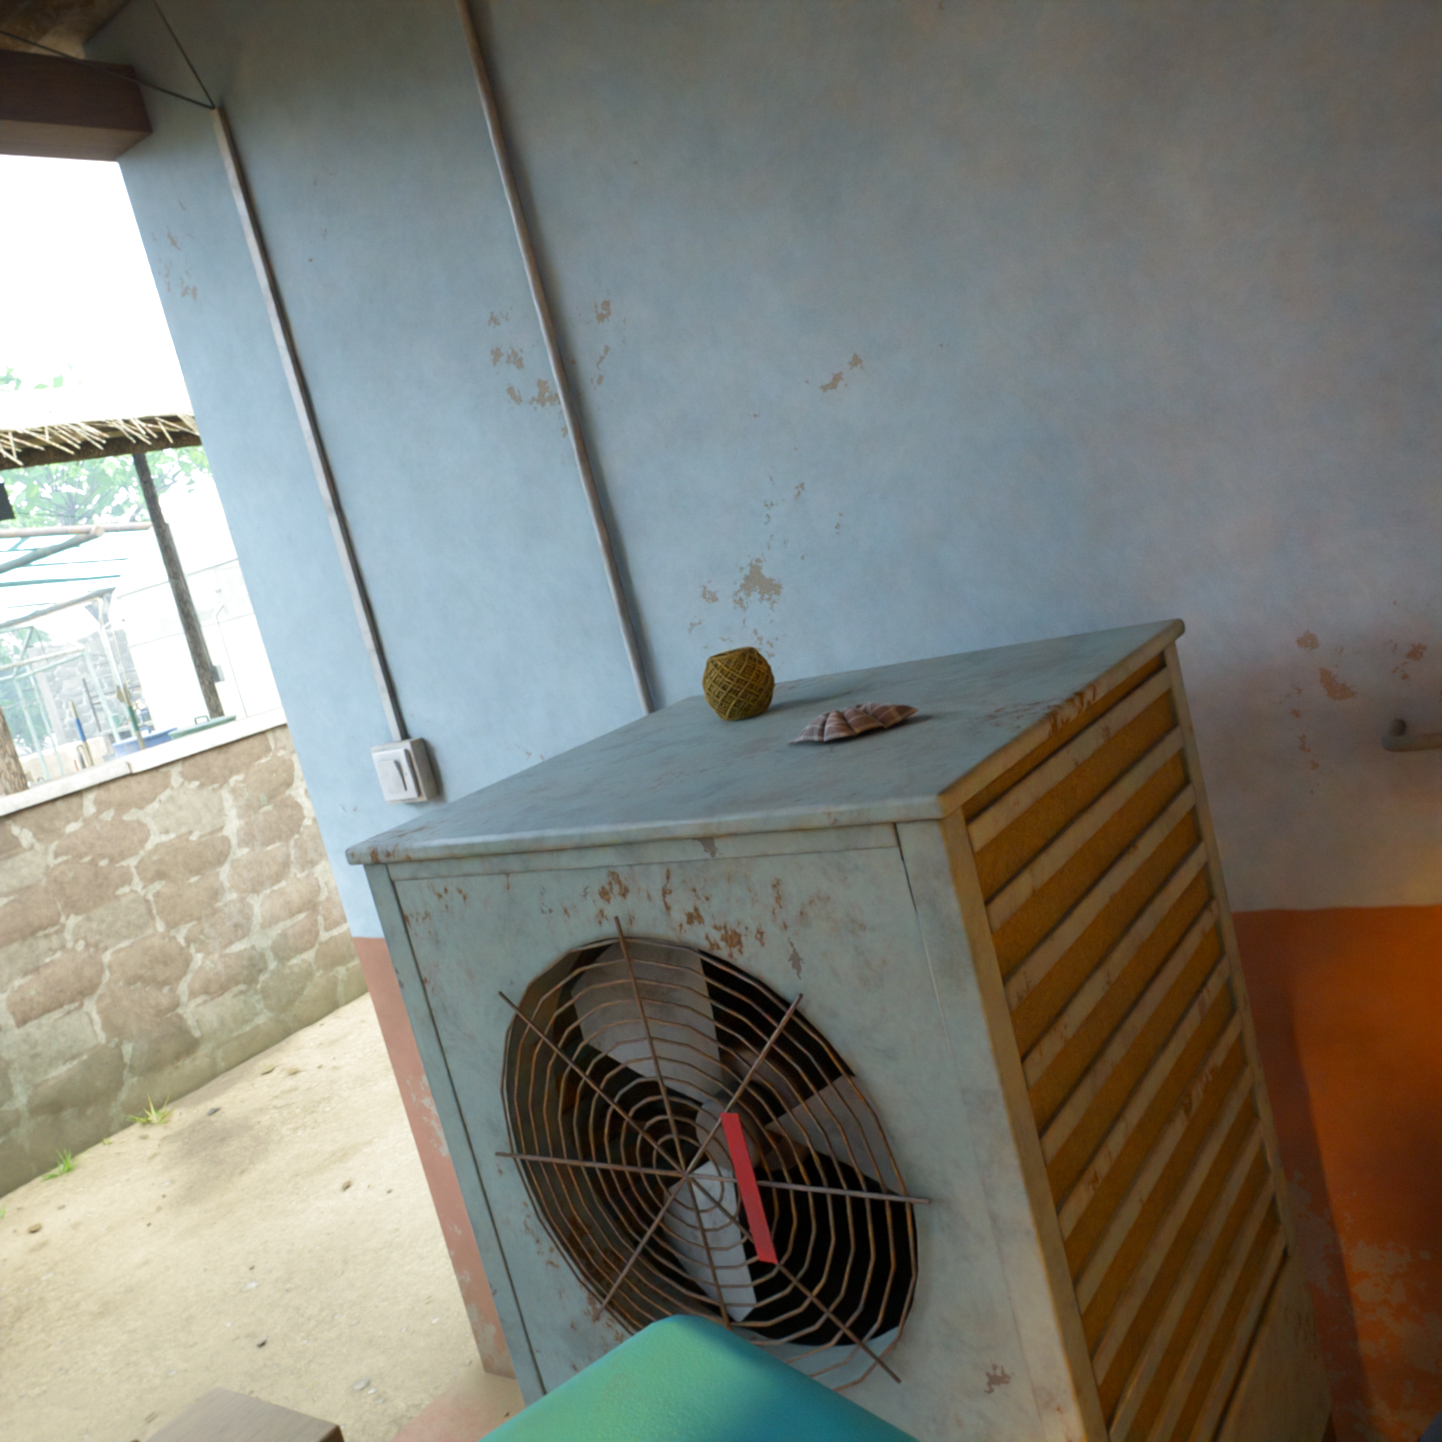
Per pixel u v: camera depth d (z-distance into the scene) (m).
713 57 1.666
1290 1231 1.425
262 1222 3.642
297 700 2.464
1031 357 1.542
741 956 1.047
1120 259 1.460
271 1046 5.118
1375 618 1.410
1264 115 1.347
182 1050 4.827
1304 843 1.512
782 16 1.602
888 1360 1.071
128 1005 4.686
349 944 5.455
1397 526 1.376
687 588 1.901
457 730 2.244
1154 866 1.245
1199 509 1.482
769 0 1.606
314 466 2.253
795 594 1.803
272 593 2.424
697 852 1.042
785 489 1.770
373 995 2.569
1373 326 1.342
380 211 2.040
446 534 2.140
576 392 1.921
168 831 4.892
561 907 1.146
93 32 2.286
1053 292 1.509
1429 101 1.267
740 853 1.018
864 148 1.588
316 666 2.408
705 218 1.731
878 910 0.963
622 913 1.108
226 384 2.345
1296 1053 1.581
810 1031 1.019
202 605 9.698
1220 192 1.387
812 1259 1.642
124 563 12.607
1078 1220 1.027
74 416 4.472
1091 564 1.566
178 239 2.316
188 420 4.848
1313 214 1.345
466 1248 2.614
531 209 1.882
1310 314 1.370
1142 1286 1.095
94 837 4.663
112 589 14.080
